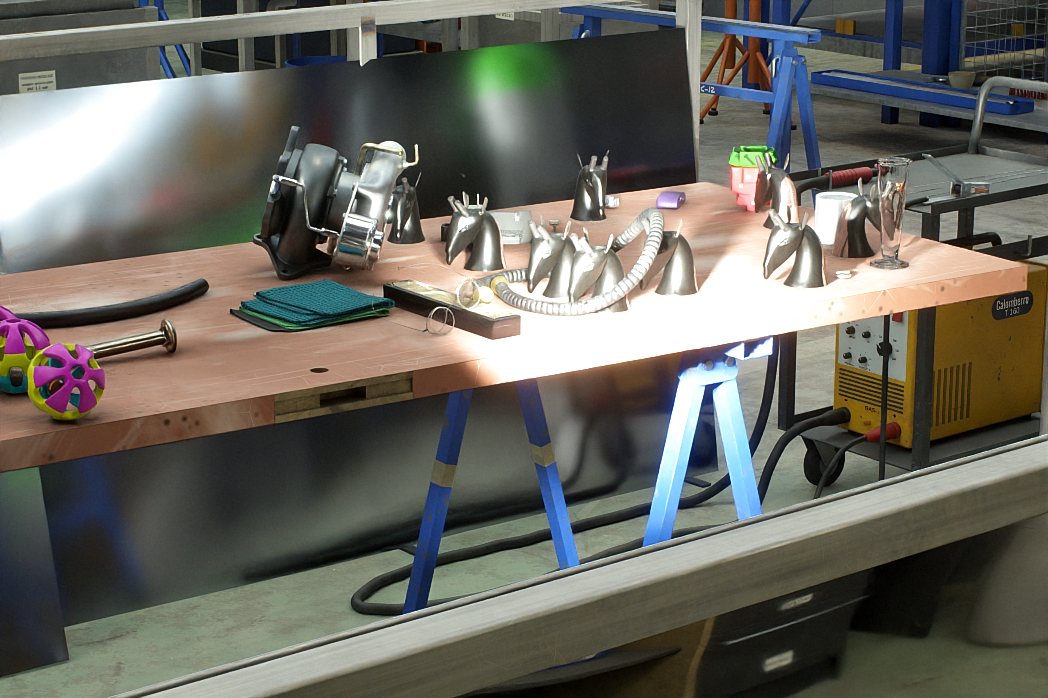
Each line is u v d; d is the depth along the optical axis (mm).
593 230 3507
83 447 2552
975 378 4883
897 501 1673
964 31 9321
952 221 7679
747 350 3090
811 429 4972
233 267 3276
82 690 4002
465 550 4614
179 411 2606
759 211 3578
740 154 3602
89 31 4164
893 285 3169
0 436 2512
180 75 10790
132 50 6069
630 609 1517
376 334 2922
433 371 2779
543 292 3119
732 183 3610
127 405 2624
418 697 1421
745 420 5524
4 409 2609
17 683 4032
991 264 3289
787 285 3166
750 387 5794
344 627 4277
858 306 3126
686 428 3135
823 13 12329
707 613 1562
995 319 4884
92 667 4099
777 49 6161
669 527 3154
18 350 2627
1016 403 4983
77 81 5989
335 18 4478
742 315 3020
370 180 3207
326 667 1384
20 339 2632
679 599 1543
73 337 2910
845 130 9351
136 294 3125
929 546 1691
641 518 4853
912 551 1680
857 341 4855
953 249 3381
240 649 4177
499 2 4712
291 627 4277
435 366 2779
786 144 6221
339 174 3228
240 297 3108
